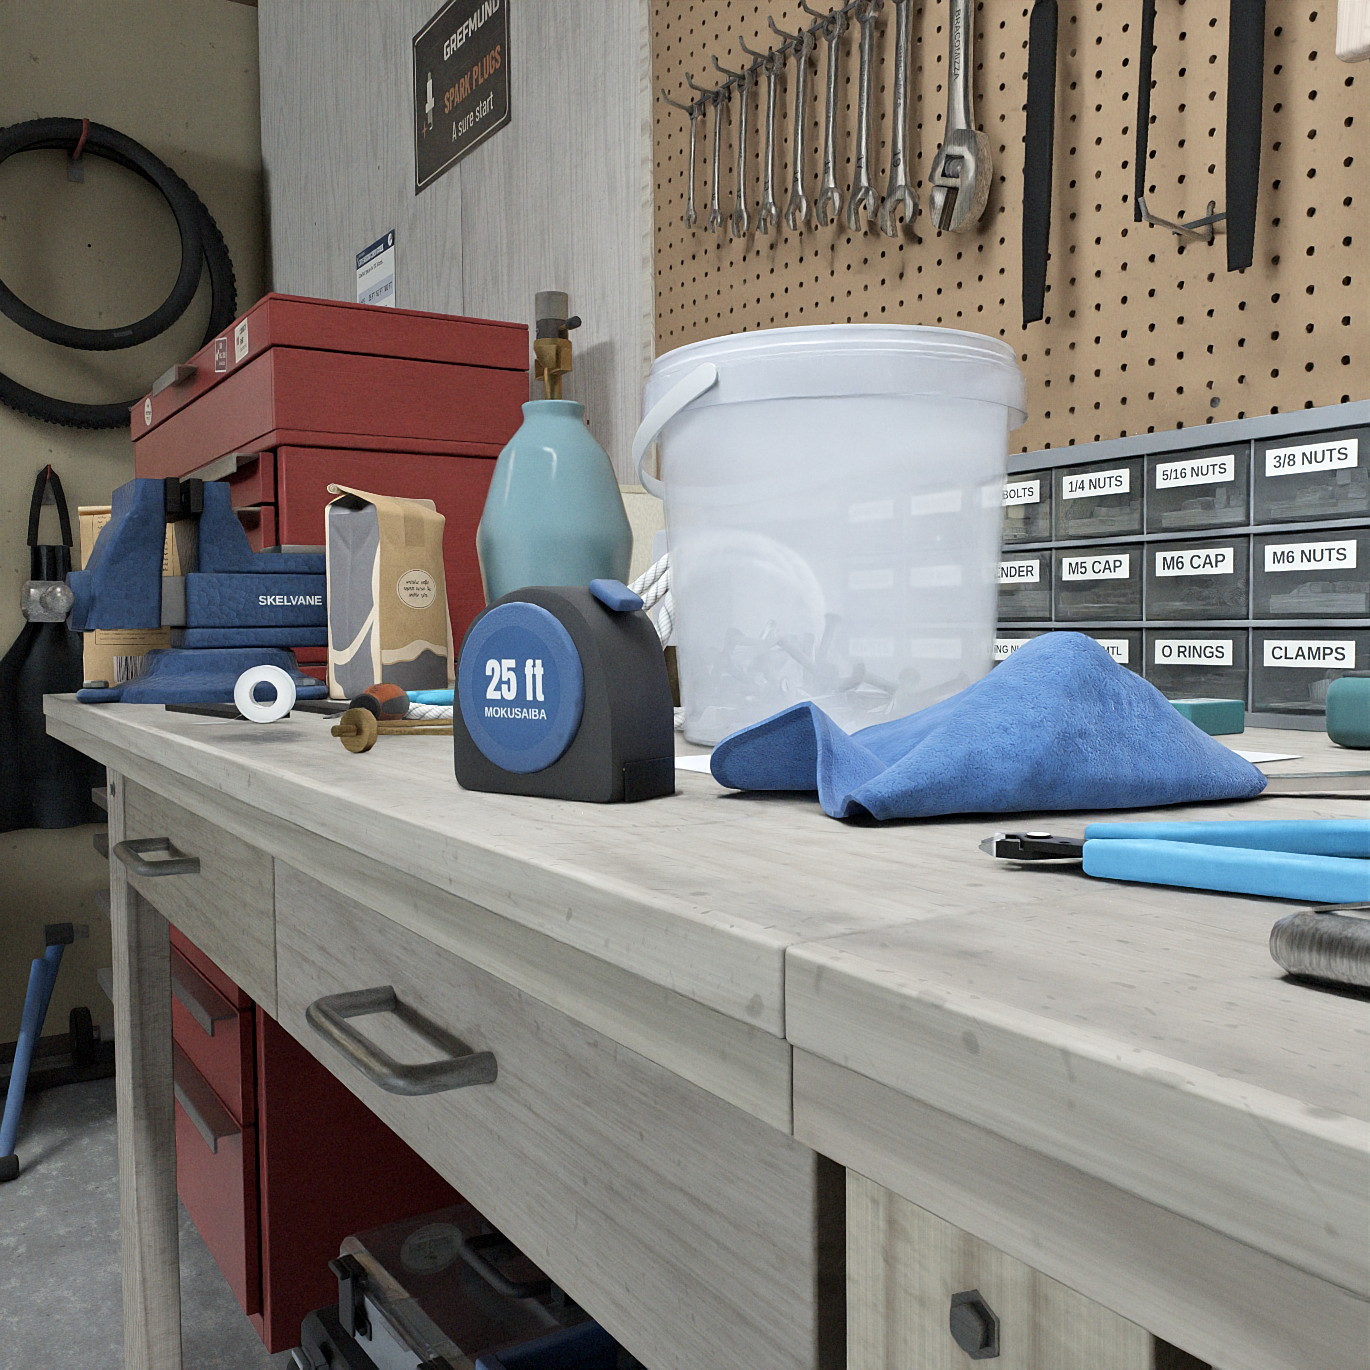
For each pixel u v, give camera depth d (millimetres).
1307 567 702
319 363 1513
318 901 678
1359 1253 153
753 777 458
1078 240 1037
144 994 1209
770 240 1383
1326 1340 159
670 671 833
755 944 255
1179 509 807
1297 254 881
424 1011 552
